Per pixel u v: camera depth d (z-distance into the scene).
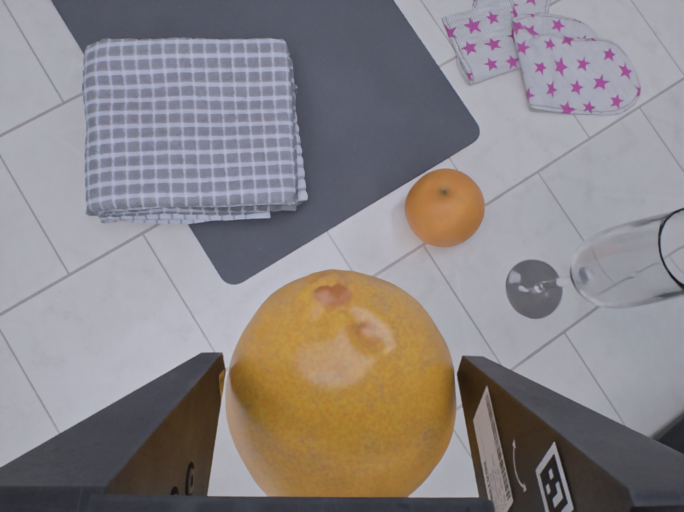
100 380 0.486
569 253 0.562
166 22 0.543
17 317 0.486
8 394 0.475
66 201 0.507
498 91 0.581
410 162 0.552
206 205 0.458
